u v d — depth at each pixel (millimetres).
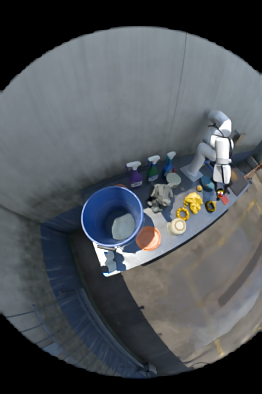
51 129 280
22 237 476
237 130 750
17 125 141
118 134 491
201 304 837
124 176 819
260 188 1803
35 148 294
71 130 345
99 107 313
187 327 649
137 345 506
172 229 573
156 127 535
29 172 361
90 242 1308
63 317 355
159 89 306
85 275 1085
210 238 1308
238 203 1570
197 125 597
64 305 483
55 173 490
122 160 681
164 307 887
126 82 242
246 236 1246
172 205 716
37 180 438
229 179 396
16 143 196
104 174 720
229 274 994
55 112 227
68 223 1071
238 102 354
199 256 1201
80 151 472
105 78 196
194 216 677
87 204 444
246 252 1108
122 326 724
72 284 808
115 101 315
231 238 1270
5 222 330
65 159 458
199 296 912
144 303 931
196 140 760
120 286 1047
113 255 534
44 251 688
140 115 429
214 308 748
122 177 819
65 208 818
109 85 233
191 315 764
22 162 288
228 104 398
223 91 287
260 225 1301
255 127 733
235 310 588
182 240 606
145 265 1185
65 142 378
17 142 197
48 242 811
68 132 345
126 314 839
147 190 771
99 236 464
